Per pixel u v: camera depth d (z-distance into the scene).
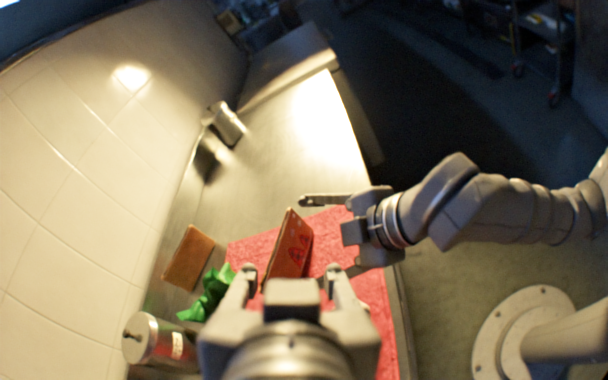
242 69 1.984
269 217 0.647
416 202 0.203
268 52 1.855
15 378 0.134
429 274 0.938
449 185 0.175
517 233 0.158
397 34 2.658
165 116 0.980
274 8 3.767
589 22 0.296
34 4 1.852
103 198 0.599
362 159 0.594
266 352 0.083
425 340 0.724
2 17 1.387
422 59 2.048
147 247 0.658
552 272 0.474
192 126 1.116
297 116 0.919
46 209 0.430
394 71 2.198
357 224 0.261
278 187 0.710
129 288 0.538
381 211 0.253
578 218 0.128
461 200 0.163
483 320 0.606
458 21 2.061
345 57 3.020
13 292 0.260
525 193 0.159
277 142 0.877
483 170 1.065
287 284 0.135
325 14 5.203
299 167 0.716
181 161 0.960
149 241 0.675
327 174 0.631
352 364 0.089
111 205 0.613
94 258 0.494
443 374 0.549
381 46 2.681
